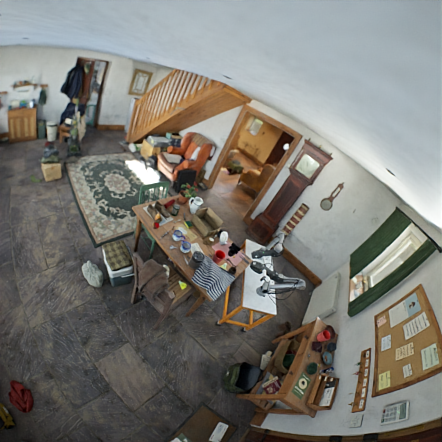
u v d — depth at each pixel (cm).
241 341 176.8
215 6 23.6
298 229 309.7
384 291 117.3
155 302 135.0
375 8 7.1
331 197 259.1
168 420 83.8
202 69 156.2
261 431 82.7
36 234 149.4
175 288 154.0
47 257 141.6
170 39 64.6
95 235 197.3
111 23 46.1
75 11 27.2
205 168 403.3
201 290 133.2
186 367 132.6
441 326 42.2
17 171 184.8
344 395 66.8
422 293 74.1
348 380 76.9
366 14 8.9
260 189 468.5
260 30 29.1
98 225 210.4
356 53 18.5
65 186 226.5
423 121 19.7
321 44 22.8
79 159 288.4
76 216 201.9
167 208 190.3
